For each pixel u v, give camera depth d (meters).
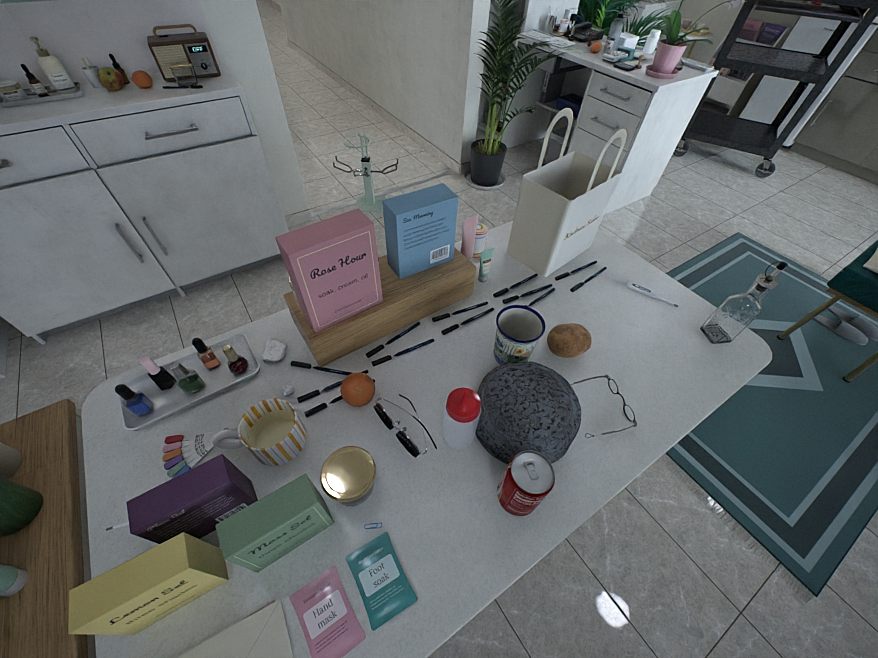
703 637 1.096
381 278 0.815
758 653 1.076
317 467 0.639
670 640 1.089
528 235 0.935
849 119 2.822
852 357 1.777
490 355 0.801
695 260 2.212
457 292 0.872
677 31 1.907
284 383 0.742
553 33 2.538
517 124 2.984
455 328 0.838
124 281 1.689
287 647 0.486
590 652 1.067
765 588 1.178
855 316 1.952
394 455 0.656
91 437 0.661
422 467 0.644
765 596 1.164
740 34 3.428
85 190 1.402
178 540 0.459
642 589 1.167
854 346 1.821
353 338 0.765
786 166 3.029
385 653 0.488
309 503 0.490
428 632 0.503
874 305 1.484
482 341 0.825
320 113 3.438
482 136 3.224
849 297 1.538
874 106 2.697
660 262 2.198
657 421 0.713
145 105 1.348
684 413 0.725
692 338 0.848
